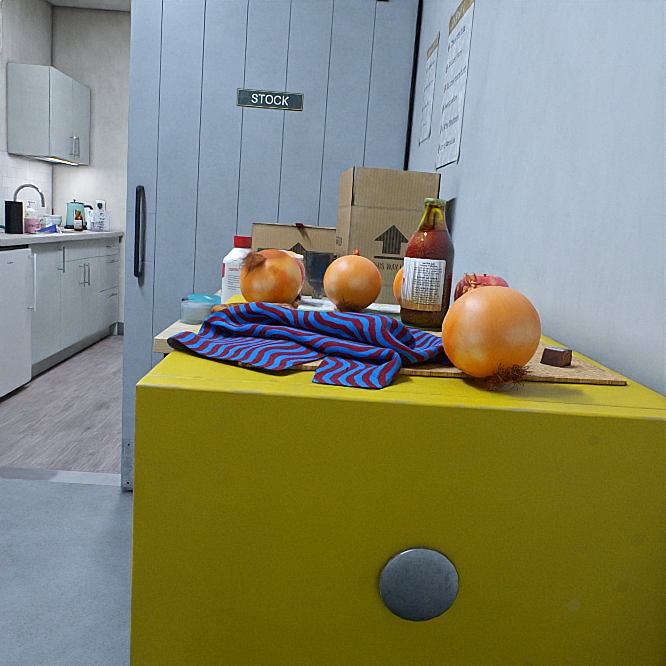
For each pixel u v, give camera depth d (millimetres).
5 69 4607
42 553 2116
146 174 2407
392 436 503
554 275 892
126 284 2475
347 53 2353
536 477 511
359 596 525
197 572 518
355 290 922
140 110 2368
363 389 526
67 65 5392
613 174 733
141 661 530
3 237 3594
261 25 2329
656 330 620
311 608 526
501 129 1205
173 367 548
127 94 5444
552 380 600
